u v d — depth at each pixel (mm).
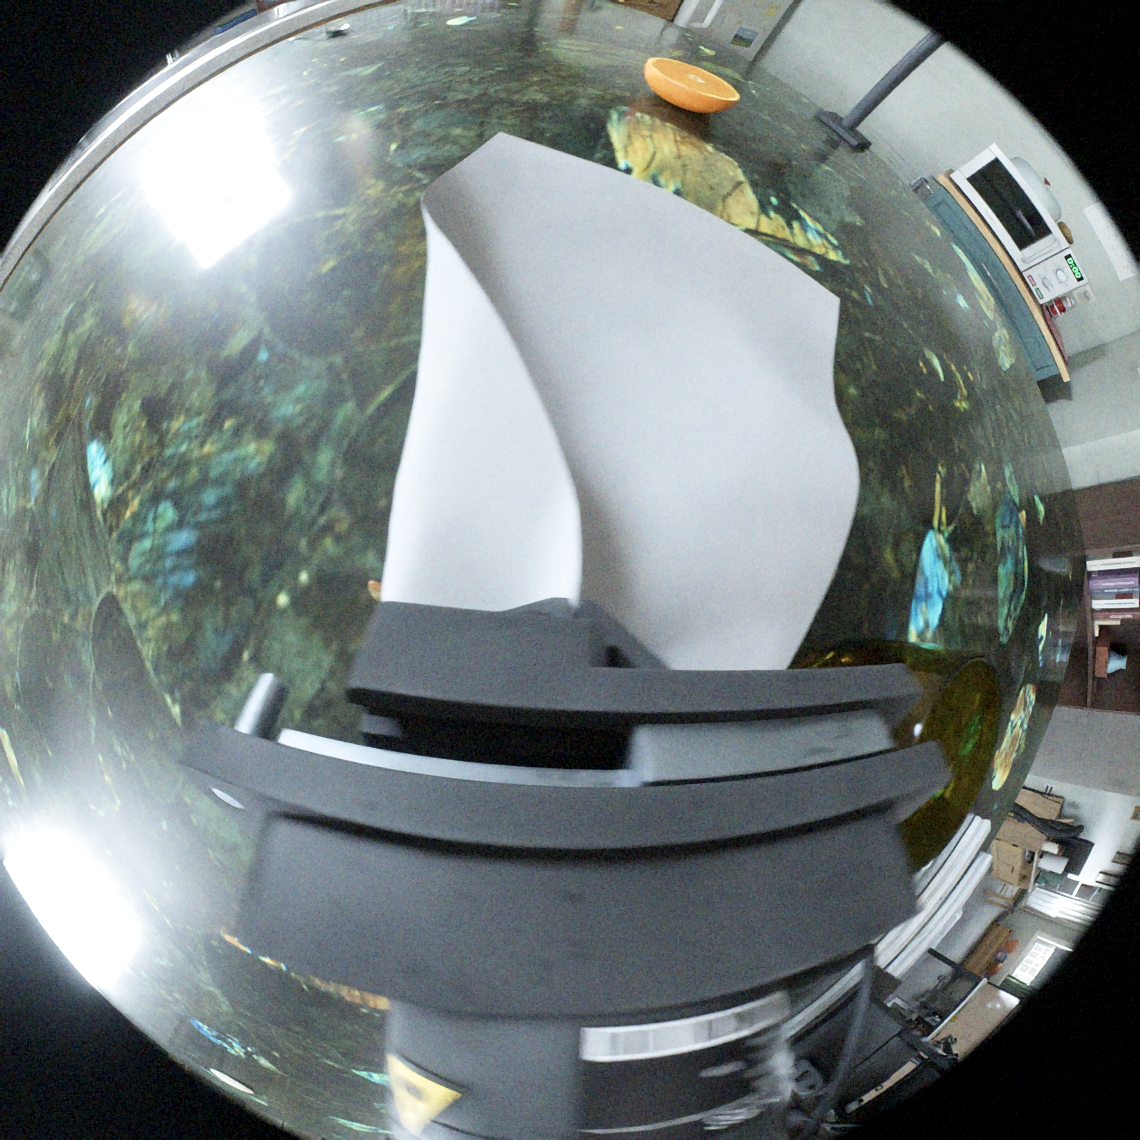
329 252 142
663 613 129
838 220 202
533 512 117
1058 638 247
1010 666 212
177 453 127
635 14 213
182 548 126
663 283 164
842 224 202
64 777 92
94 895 77
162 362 125
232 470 132
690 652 133
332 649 137
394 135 150
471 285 103
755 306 172
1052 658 241
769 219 186
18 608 92
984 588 203
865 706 54
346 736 135
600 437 148
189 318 128
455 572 118
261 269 136
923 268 222
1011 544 217
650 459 143
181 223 124
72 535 110
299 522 137
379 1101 97
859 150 237
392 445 145
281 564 135
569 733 58
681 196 176
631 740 53
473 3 174
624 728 52
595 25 193
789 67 660
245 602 131
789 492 138
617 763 57
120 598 117
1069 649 261
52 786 85
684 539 132
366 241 146
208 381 131
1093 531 493
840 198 208
